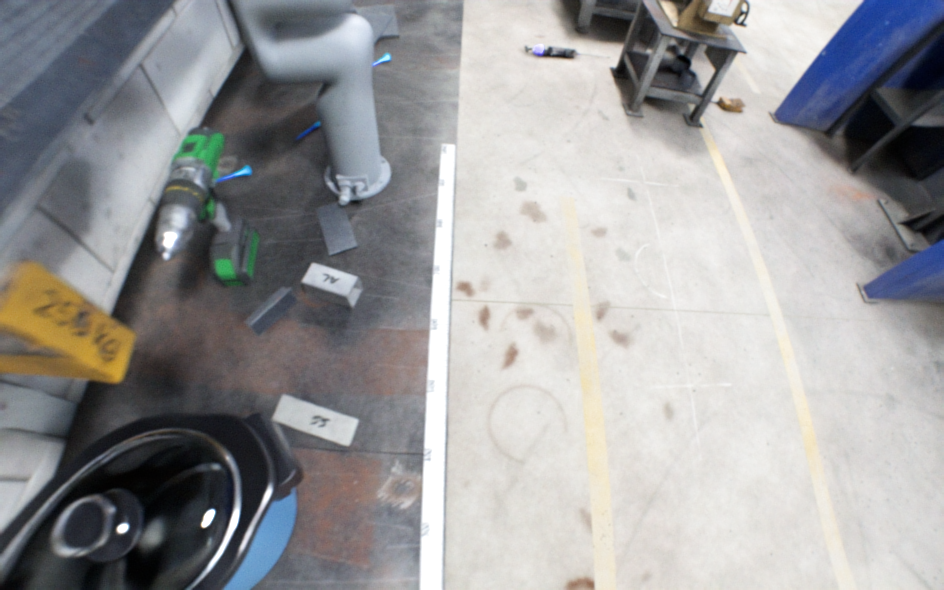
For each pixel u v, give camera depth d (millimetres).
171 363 591
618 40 2782
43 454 565
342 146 662
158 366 587
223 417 411
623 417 1521
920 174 2396
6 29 260
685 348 1671
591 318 1698
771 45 3124
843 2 3815
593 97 2391
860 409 1598
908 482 1457
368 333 643
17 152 253
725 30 1982
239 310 642
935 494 1442
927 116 2096
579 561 1285
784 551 1314
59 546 283
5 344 207
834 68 2160
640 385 1583
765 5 3557
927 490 1447
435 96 914
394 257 708
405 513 532
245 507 374
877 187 2348
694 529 1346
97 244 672
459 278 1735
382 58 957
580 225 1914
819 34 3378
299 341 628
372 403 595
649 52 2749
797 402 1594
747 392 1600
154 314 625
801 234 2050
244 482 384
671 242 1919
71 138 594
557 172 2058
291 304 647
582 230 1901
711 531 1344
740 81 2731
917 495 1434
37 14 275
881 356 1736
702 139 2320
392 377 615
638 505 1379
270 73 522
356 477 547
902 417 1593
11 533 335
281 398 581
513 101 2299
